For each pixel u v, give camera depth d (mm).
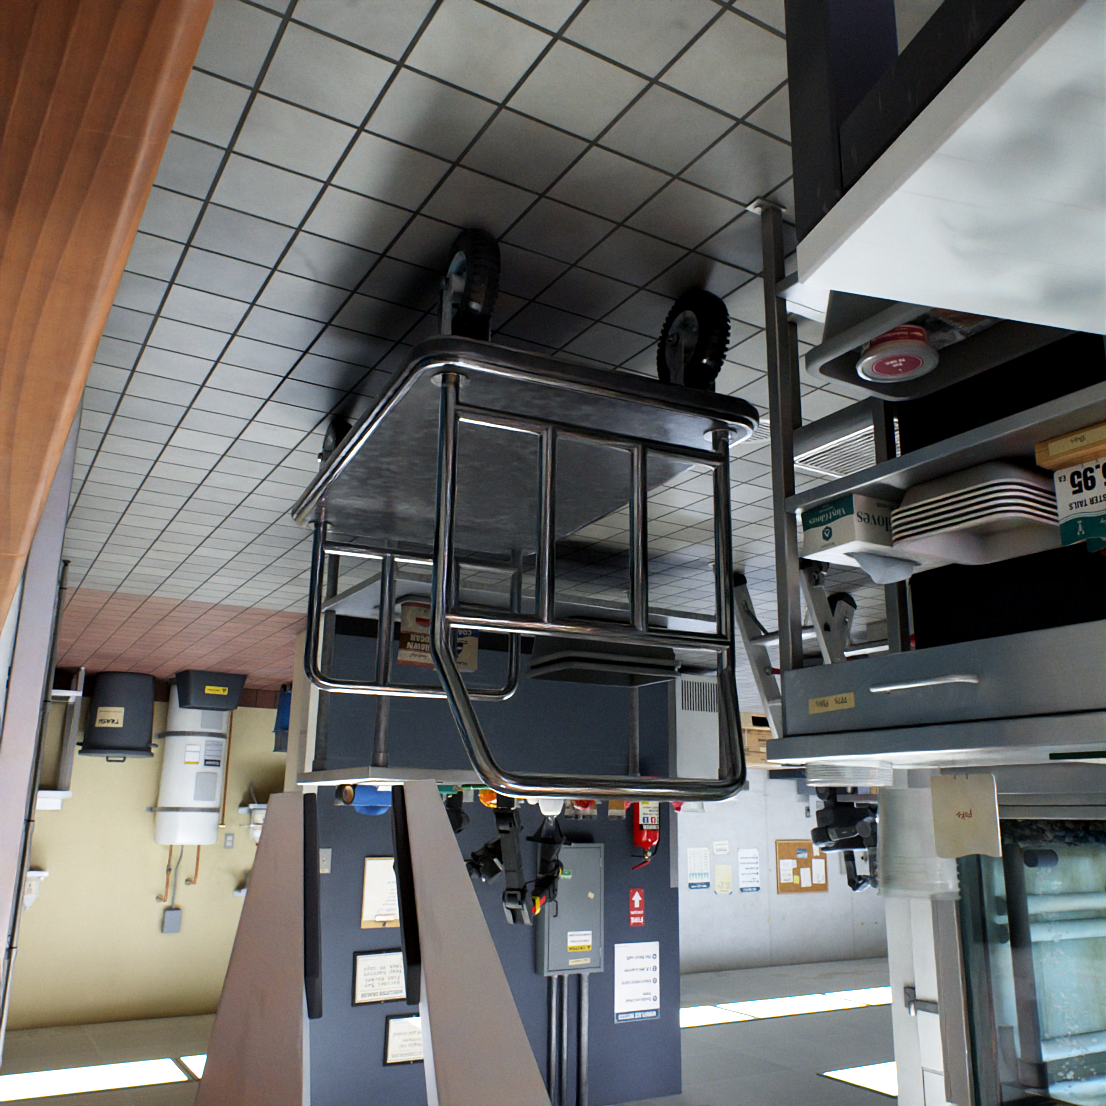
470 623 1546
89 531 3649
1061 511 1207
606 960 5509
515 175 1588
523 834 5407
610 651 3791
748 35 1298
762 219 1662
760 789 10821
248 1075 123
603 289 1927
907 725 1249
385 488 2192
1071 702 1068
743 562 3968
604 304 1984
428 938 141
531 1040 5189
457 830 3635
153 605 4949
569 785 1444
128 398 2466
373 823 4996
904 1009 4641
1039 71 251
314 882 149
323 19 1281
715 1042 6864
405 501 2282
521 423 1659
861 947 11098
